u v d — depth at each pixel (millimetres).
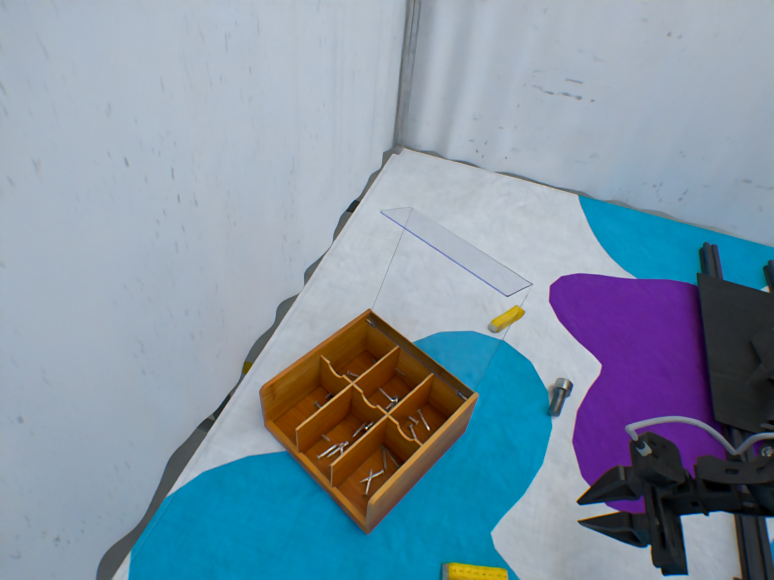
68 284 470
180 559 681
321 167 964
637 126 1210
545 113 1271
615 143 1255
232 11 575
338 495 738
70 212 456
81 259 484
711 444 876
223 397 846
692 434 887
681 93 1146
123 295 557
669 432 885
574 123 1256
